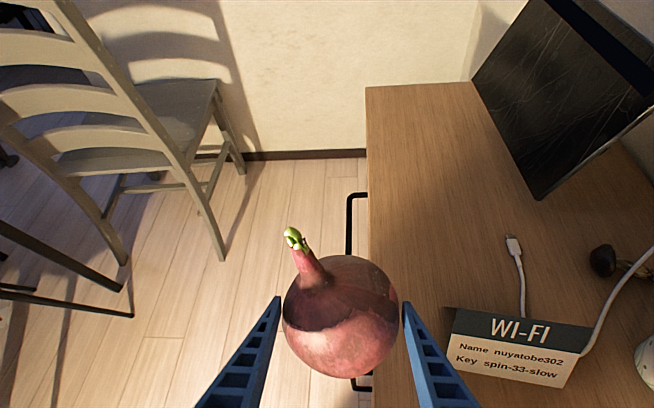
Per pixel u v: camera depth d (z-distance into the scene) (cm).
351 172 157.7
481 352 30.2
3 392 112.2
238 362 16.0
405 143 51.2
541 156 38.7
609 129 32.0
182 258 137.6
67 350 118.8
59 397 109.6
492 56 49.6
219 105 133.8
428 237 40.9
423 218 42.7
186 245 141.3
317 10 112.5
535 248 38.7
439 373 16.0
